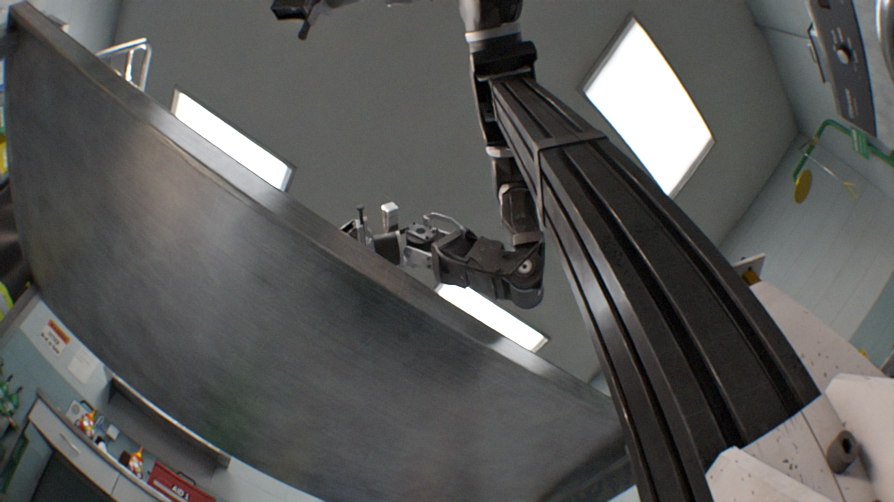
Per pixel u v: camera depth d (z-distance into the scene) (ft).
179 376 1.783
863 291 3.607
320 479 2.298
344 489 2.361
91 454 3.485
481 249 1.840
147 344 1.660
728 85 6.327
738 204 7.921
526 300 1.776
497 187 2.119
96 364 5.686
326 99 7.075
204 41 6.218
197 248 1.294
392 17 6.257
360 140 7.540
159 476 4.552
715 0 5.366
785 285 6.017
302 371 1.640
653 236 0.490
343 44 6.507
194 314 1.491
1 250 1.368
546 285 9.390
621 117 7.048
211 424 2.043
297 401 1.777
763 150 7.012
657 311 0.382
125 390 5.673
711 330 0.329
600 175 0.680
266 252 1.295
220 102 6.976
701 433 0.249
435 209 8.346
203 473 6.329
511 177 2.096
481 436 1.887
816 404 0.182
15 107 0.840
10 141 0.922
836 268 4.555
